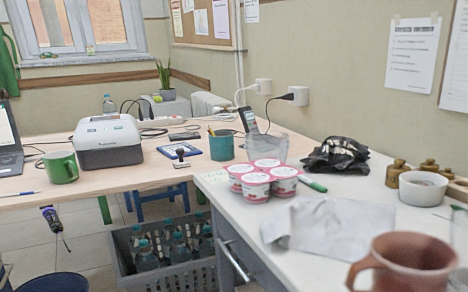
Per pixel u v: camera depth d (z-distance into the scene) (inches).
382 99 41.28
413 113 37.82
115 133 43.91
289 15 54.34
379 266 16.85
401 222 27.54
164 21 120.46
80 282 52.21
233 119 64.70
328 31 47.12
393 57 38.51
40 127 118.99
